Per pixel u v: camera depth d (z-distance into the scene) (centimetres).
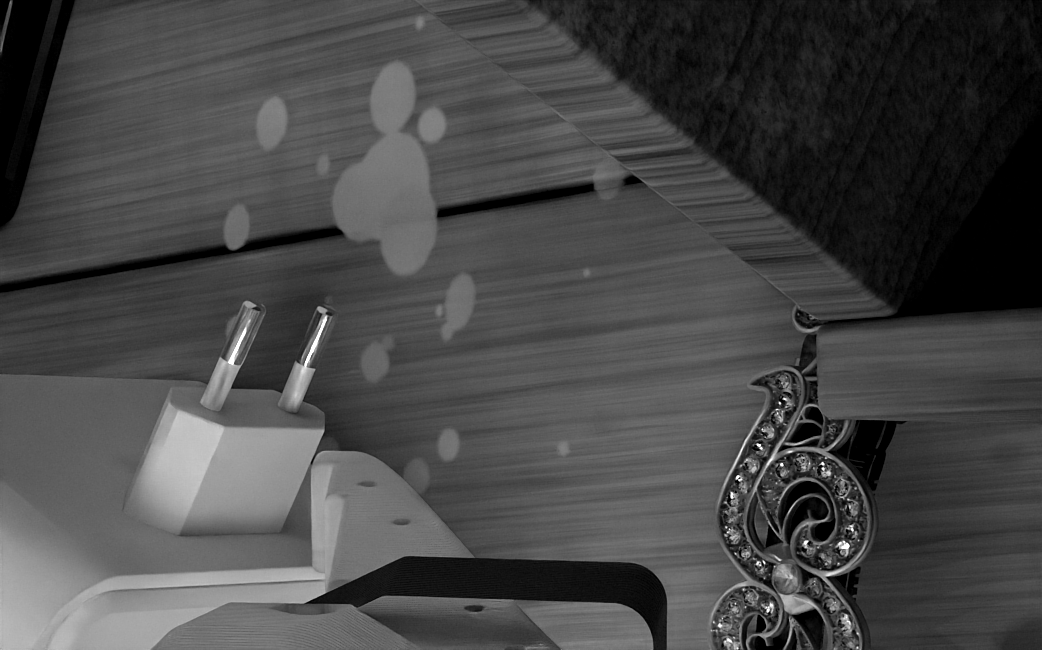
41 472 43.4
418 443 48.8
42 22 54.6
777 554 41.5
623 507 46.1
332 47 50.5
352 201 49.9
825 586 41.0
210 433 42.9
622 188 46.5
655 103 28.4
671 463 45.5
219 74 52.2
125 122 53.7
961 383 31.7
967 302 33.7
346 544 23.3
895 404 32.2
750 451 42.1
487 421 47.9
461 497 48.2
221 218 52.0
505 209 48.0
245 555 43.8
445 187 48.7
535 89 28.4
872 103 32.1
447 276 48.6
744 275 44.8
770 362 44.4
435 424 48.6
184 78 52.8
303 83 50.9
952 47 33.8
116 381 48.8
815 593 41.1
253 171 51.6
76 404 46.9
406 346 49.1
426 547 23.3
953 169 33.6
